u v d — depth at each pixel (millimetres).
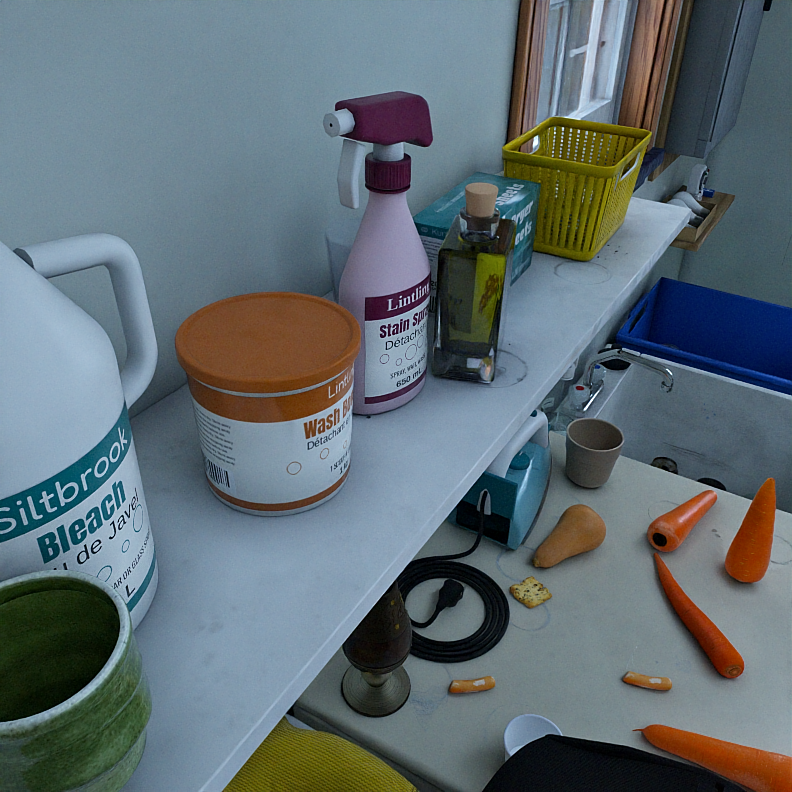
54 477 363
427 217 753
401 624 875
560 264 901
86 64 503
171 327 642
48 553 377
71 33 487
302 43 676
